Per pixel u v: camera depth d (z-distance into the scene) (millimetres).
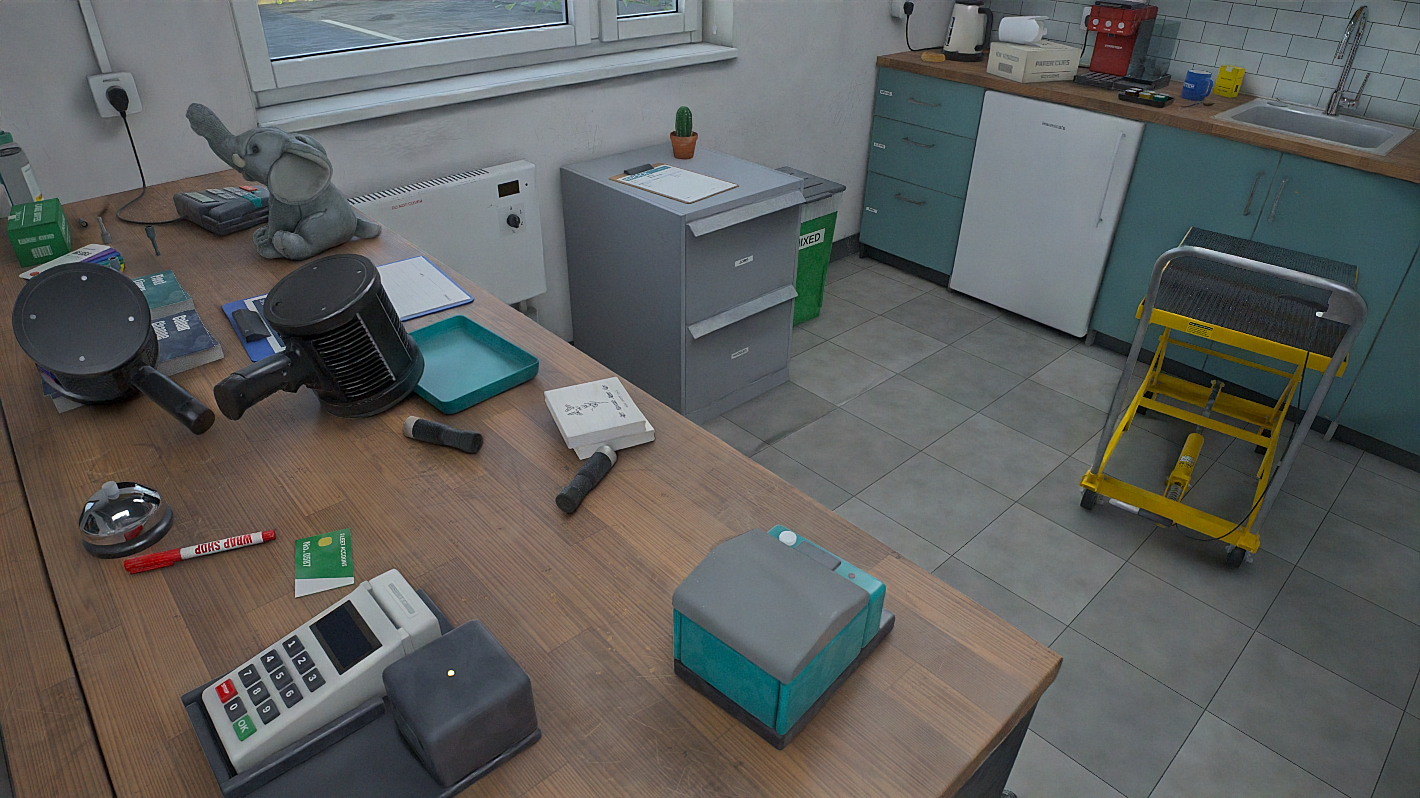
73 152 1691
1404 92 2547
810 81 3176
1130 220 2813
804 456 2500
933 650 717
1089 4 3188
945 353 3056
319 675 620
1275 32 2759
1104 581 2062
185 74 1777
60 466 917
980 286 3334
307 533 832
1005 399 2791
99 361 907
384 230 1547
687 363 2469
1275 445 2323
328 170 1372
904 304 3404
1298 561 2124
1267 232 2503
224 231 1512
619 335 2650
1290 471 2461
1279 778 1588
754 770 617
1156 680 1799
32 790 582
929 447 2548
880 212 3606
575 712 659
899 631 735
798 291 3124
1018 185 3052
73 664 691
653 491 899
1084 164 2838
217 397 848
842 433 2606
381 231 1516
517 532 840
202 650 701
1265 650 1869
